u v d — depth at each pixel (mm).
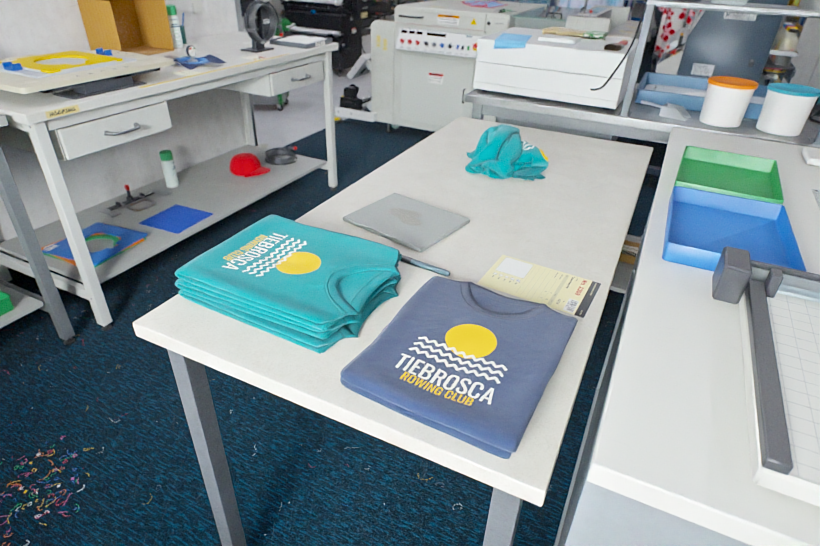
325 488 1579
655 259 1002
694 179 1361
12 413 1784
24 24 2247
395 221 1254
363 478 1613
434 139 1839
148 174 2996
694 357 761
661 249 1037
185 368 966
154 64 2058
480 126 1992
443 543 1446
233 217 3096
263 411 1829
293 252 1022
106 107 1926
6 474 1584
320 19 6215
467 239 1216
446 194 1433
